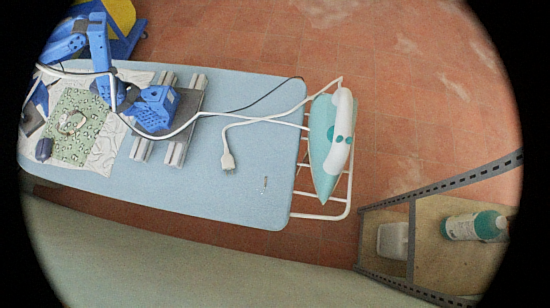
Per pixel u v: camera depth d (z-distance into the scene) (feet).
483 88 5.230
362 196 4.369
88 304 0.748
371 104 5.037
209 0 6.267
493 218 1.673
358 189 4.415
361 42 5.654
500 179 4.420
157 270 1.578
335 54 5.514
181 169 1.576
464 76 5.340
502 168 1.332
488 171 1.473
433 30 5.878
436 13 6.156
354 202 4.334
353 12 6.044
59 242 1.486
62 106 1.771
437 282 2.153
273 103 1.741
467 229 1.917
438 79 5.286
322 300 1.624
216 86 1.798
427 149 4.673
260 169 1.570
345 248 4.064
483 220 1.738
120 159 1.606
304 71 5.343
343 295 1.880
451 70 5.393
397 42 5.674
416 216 2.388
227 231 4.186
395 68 5.379
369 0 6.243
